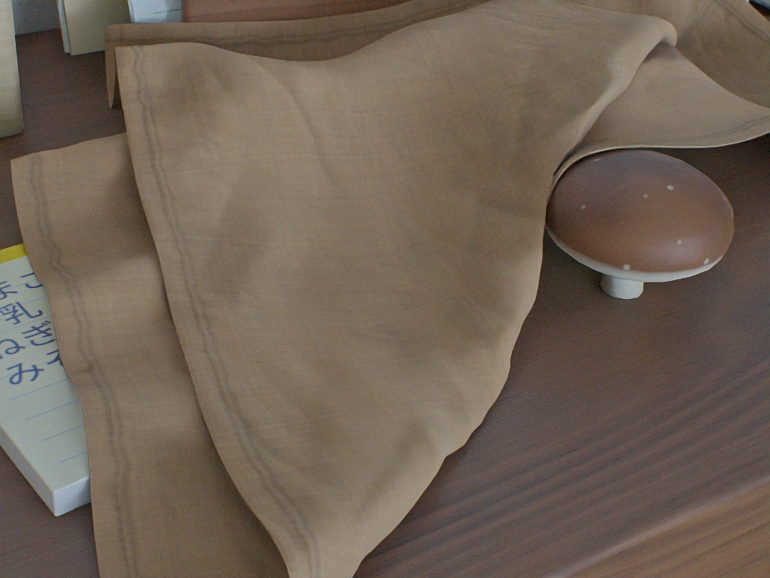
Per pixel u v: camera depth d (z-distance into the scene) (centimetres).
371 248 38.8
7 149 44.3
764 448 32.6
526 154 39.3
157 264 35.3
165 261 35.3
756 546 35.3
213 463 30.2
